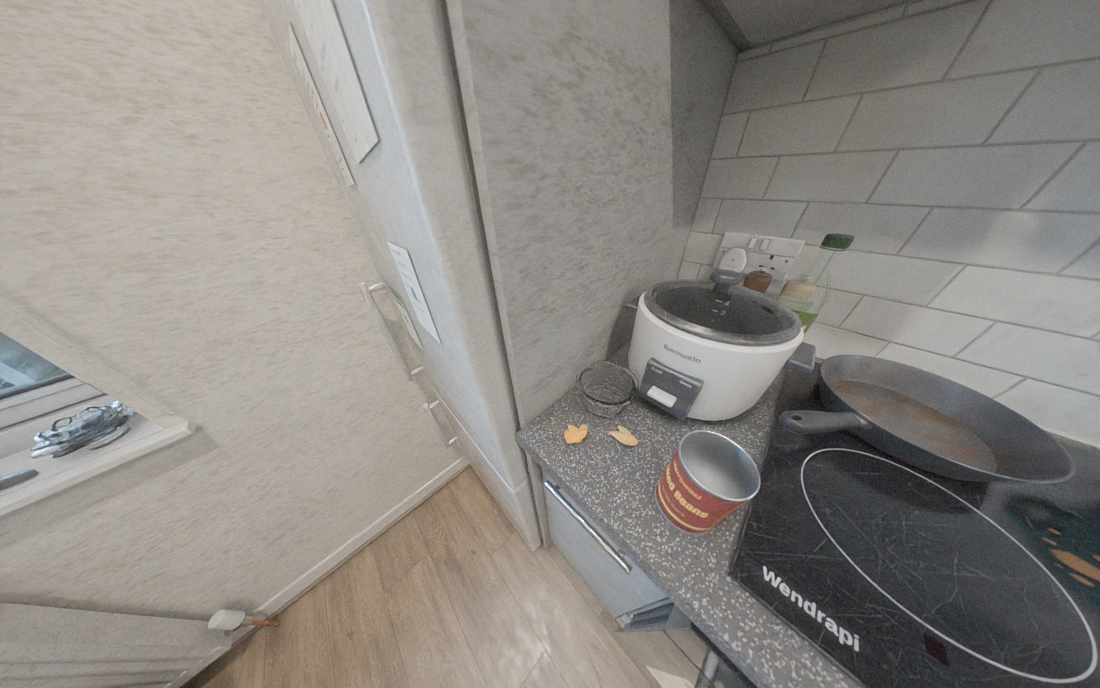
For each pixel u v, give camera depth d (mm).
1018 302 301
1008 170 271
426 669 695
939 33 265
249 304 489
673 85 307
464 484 1178
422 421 954
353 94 195
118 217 343
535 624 770
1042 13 221
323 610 808
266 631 763
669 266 573
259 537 682
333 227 537
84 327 357
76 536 428
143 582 527
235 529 629
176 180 368
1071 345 284
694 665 268
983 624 181
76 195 312
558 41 183
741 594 217
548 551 939
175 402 463
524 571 889
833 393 346
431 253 227
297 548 783
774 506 271
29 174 283
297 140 444
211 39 337
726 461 253
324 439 712
